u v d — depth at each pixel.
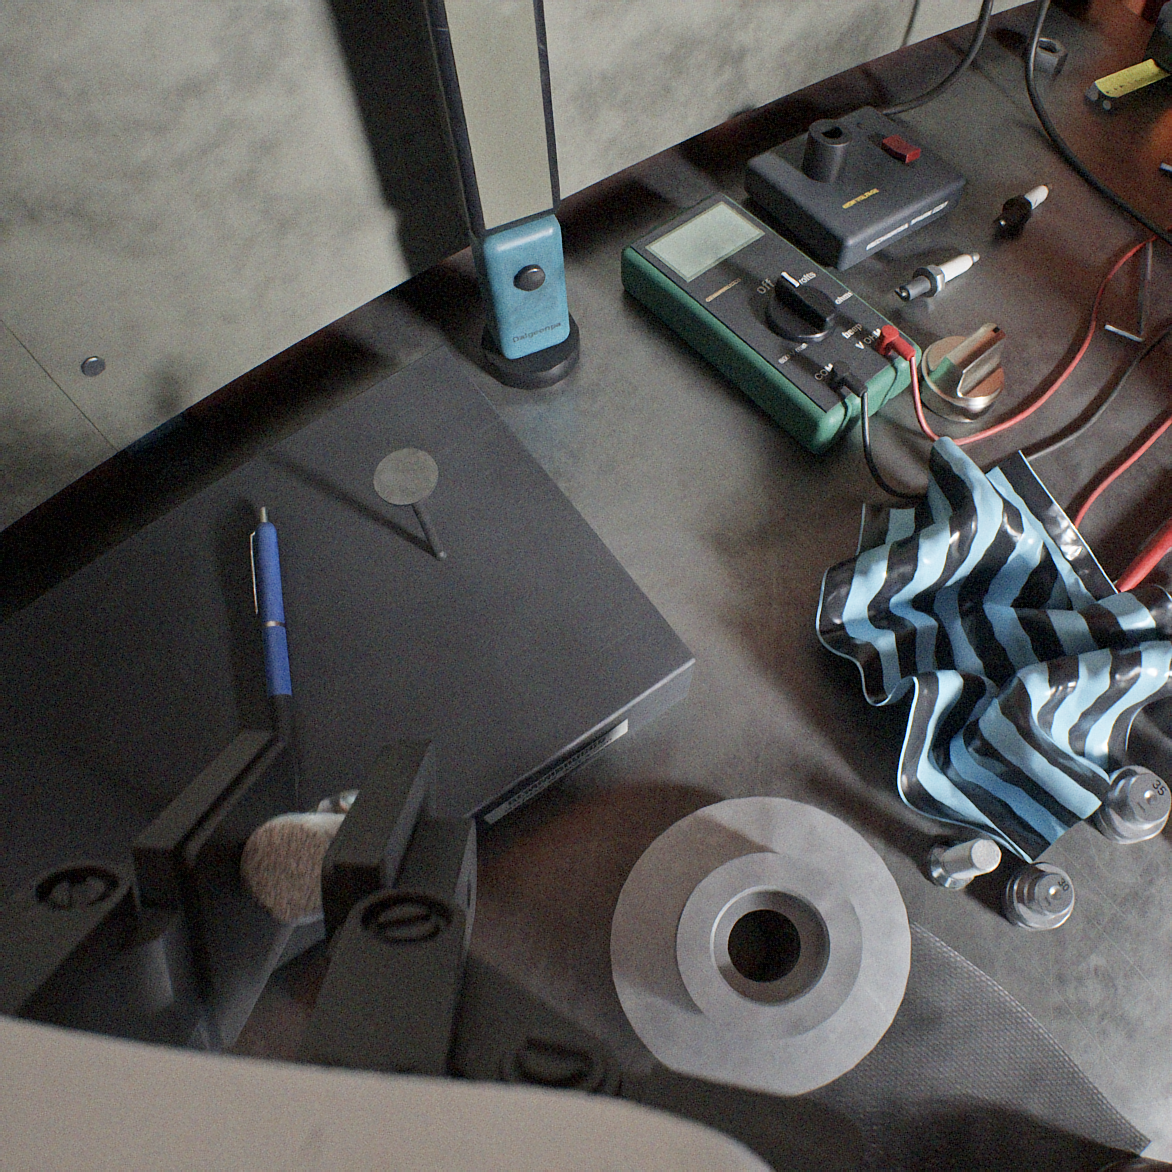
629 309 0.473
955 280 0.472
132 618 0.359
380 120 0.361
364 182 0.384
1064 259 0.476
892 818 0.355
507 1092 0.051
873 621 0.379
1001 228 0.479
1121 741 0.354
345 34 0.316
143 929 0.085
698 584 0.404
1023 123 0.531
